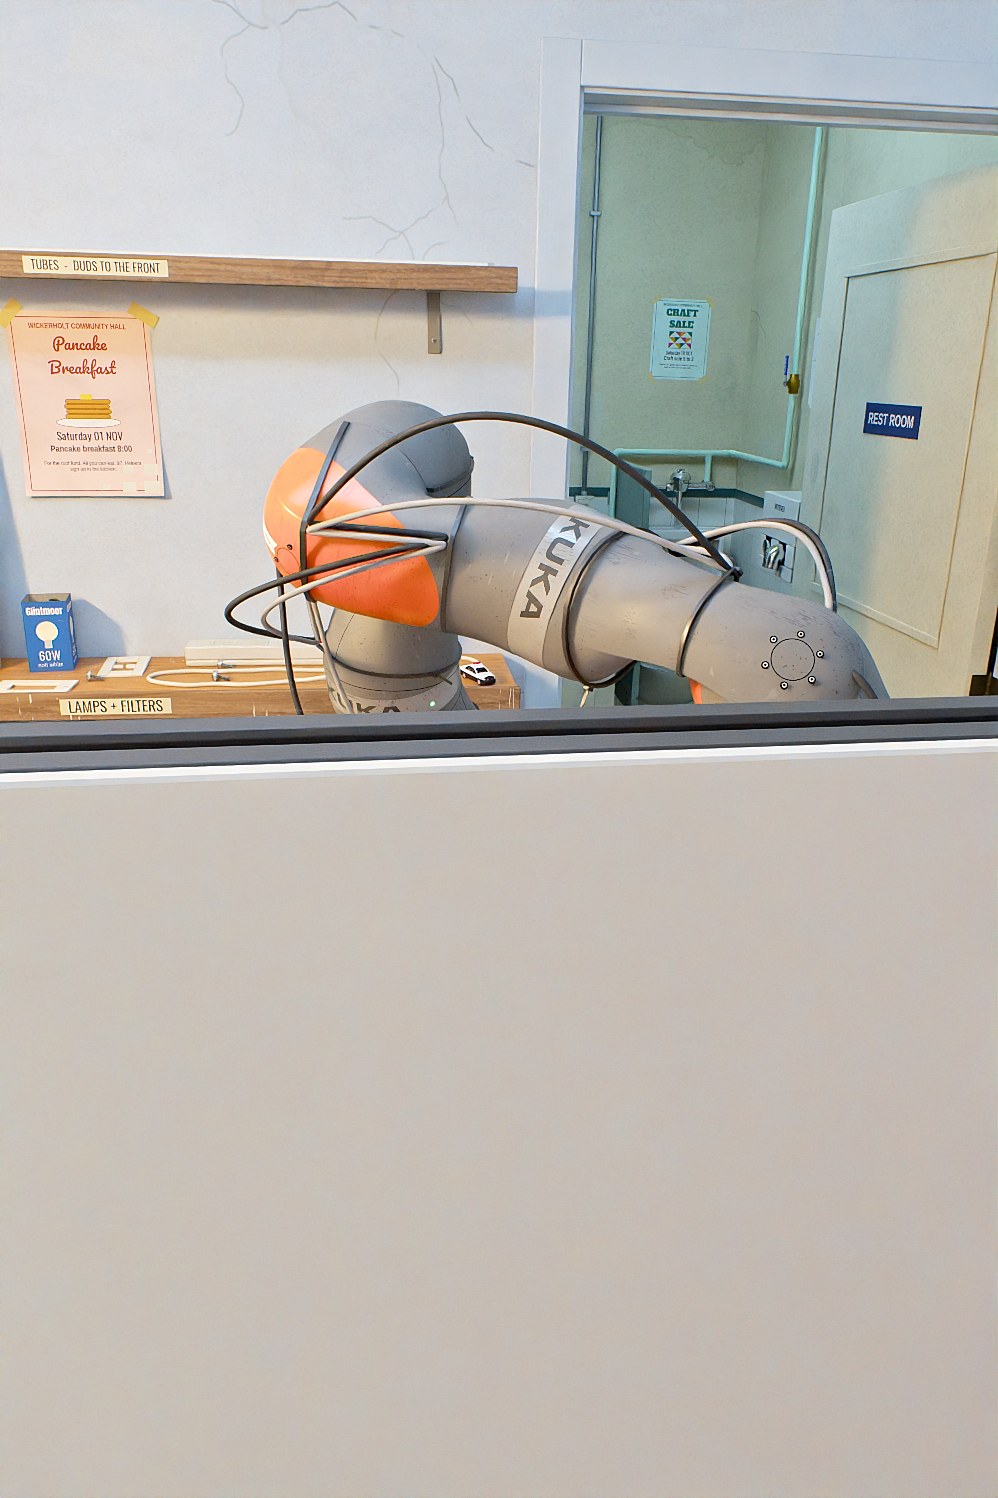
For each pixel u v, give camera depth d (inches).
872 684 31.30
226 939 8.02
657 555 32.53
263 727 8.62
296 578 33.32
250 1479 9.81
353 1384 9.64
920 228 92.46
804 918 8.77
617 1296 9.79
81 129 62.92
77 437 68.29
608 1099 9.06
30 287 65.29
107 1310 8.94
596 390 158.69
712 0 64.62
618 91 65.50
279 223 65.76
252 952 8.09
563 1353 9.92
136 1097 8.33
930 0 66.02
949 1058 9.50
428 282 63.68
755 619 30.18
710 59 65.18
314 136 64.46
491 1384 9.90
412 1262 9.29
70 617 69.79
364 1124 8.75
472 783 7.92
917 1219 10.08
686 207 151.98
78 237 64.72
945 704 9.62
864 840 8.62
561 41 63.93
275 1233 8.96
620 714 9.14
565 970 8.57
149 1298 8.97
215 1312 9.13
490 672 68.90
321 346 68.32
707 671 30.50
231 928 7.99
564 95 64.88
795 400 139.09
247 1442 9.66
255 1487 9.85
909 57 66.92
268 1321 9.25
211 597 72.64
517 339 69.59
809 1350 10.42
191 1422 9.48
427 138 65.21
